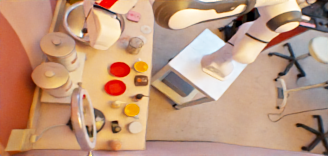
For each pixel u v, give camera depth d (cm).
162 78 170.3
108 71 97.7
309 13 152.4
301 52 263.0
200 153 87.2
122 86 96.7
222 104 206.8
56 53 64.5
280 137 217.8
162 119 183.5
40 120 83.8
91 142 59.0
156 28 206.6
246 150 110.2
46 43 64.3
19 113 67.0
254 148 126.6
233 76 133.9
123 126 93.2
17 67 60.1
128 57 102.7
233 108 209.5
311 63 263.4
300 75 244.8
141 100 98.9
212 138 193.6
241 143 201.6
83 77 93.5
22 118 70.5
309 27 143.7
